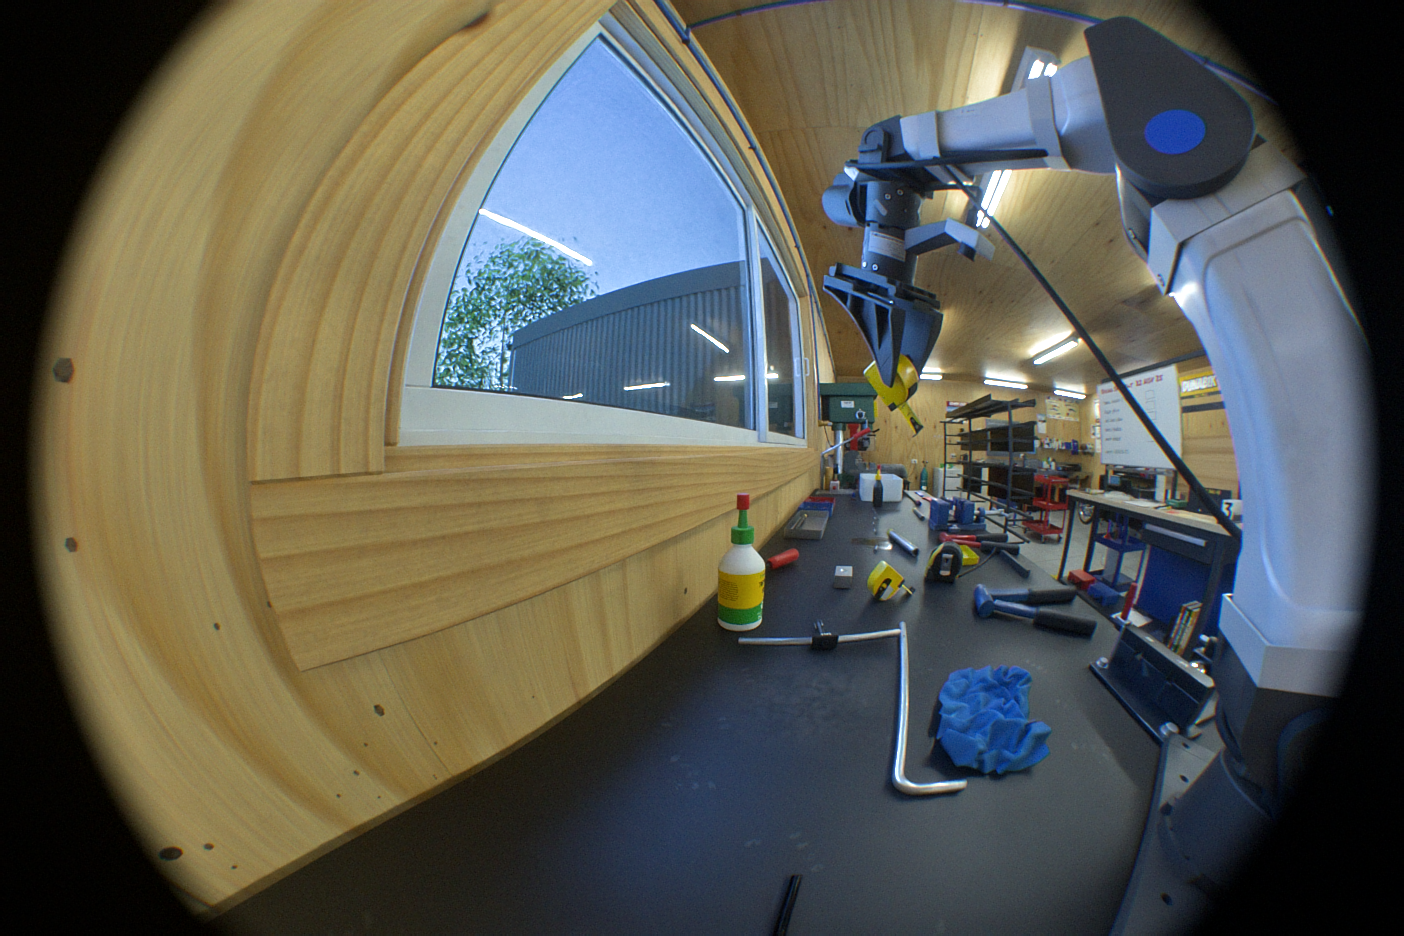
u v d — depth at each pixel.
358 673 0.070
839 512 1.182
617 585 0.319
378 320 0.088
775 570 0.625
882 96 0.461
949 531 0.764
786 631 0.390
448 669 0.136
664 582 0.404
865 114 0.608
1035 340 2.232
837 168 1.068
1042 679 0.130
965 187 0.109
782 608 0.459
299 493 0.053
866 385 2.014
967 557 0.519
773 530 0.960
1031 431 1.770
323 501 0.067
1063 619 0.177
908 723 0.176
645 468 0.332
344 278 0.058
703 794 0.140
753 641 0.350
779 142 0.952
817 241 1.885
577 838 0.083
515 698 0.182
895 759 0.135
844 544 0.770
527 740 0.178
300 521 0.052
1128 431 0.640
